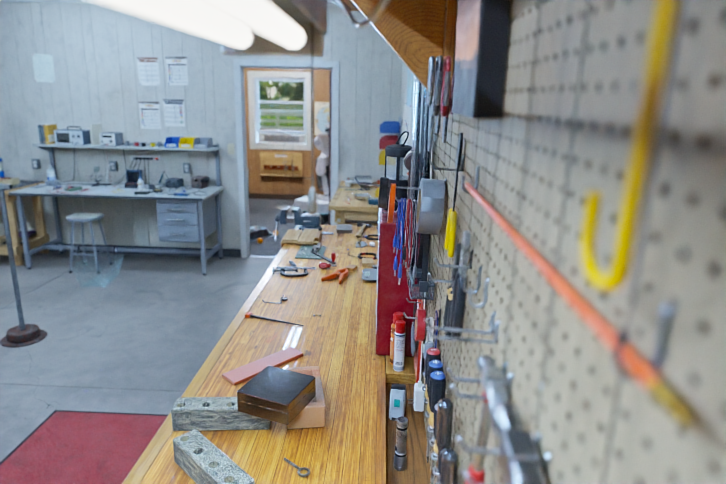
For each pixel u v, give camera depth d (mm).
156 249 5598
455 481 790
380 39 5333
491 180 682
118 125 5663
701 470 228
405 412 1552
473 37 637
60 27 5428
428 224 1129
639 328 288
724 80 221
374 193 4864
